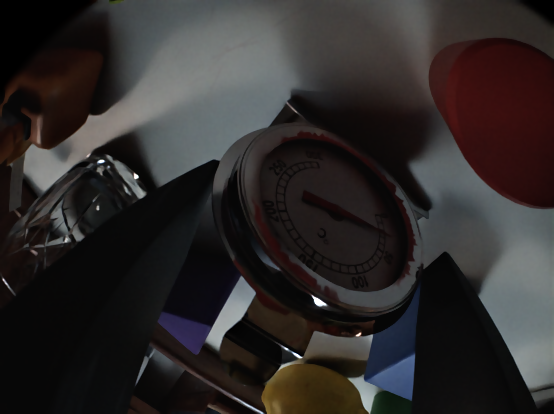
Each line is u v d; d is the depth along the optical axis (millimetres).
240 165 52
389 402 199
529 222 80
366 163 75
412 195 92
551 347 122
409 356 95
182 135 94
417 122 71
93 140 99
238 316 186
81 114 73
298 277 52
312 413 166
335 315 58
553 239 80
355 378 206
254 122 86
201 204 53
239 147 59
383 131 78
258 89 75
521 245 89
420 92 63
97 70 58
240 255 53
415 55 53
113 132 95
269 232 52
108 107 83
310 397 169
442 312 68
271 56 64
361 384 212
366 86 67
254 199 52
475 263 104
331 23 50
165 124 91
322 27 52
